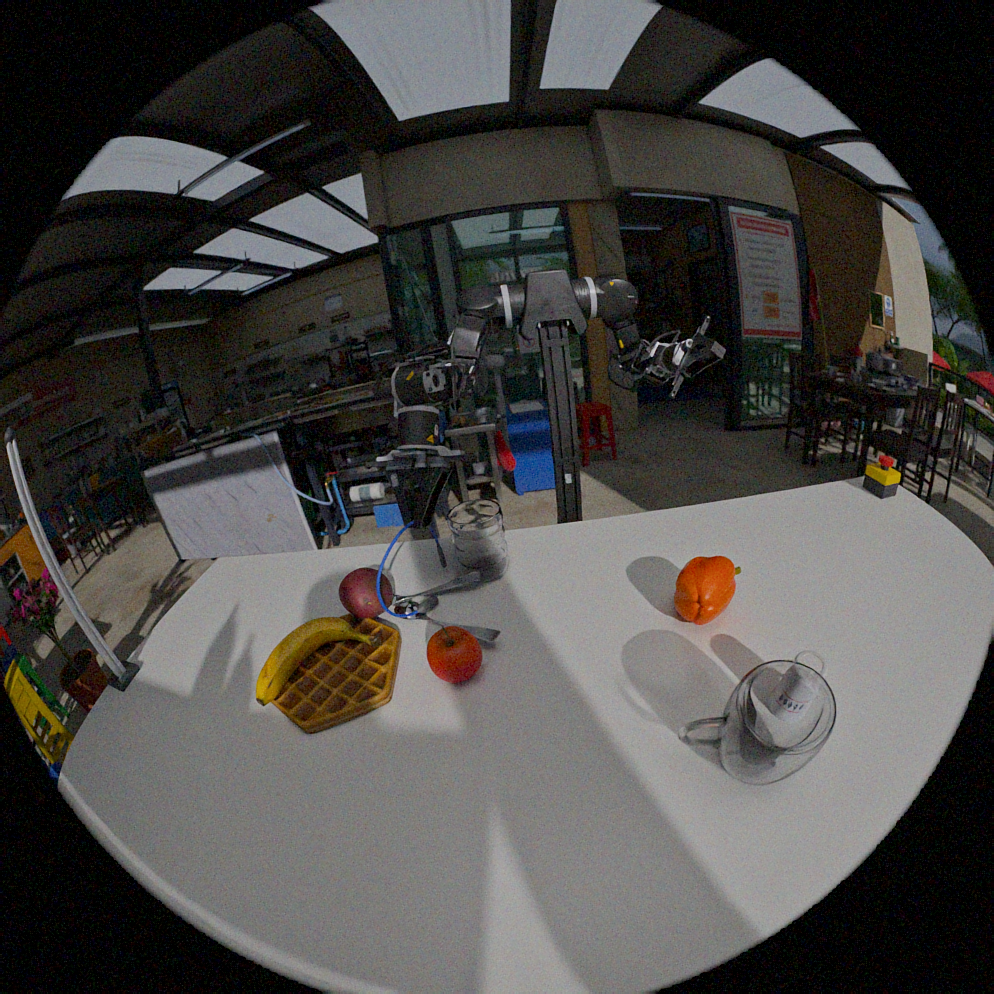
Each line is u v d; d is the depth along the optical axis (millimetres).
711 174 2094
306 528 2171
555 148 2399
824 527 477
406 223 2794
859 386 1563
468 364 681
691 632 377
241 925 96
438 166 2526
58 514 2108
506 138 2374
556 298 718
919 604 258
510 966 103
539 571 543
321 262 5862
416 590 544
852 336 2581
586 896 155
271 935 99
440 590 518
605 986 66
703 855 158
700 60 894
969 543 264
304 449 2054
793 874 99
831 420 2080
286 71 887
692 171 2114
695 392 4970
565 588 498
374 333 6750
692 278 4601
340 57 932
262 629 488
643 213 4095
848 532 445
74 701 945
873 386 1532
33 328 1551
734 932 74
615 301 722
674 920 113
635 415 3555
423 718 337
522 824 223
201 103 755
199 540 2286
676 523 591
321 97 1345
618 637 399
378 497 2537
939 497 1379
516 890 169
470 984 86
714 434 3199
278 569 649
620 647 384
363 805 246
